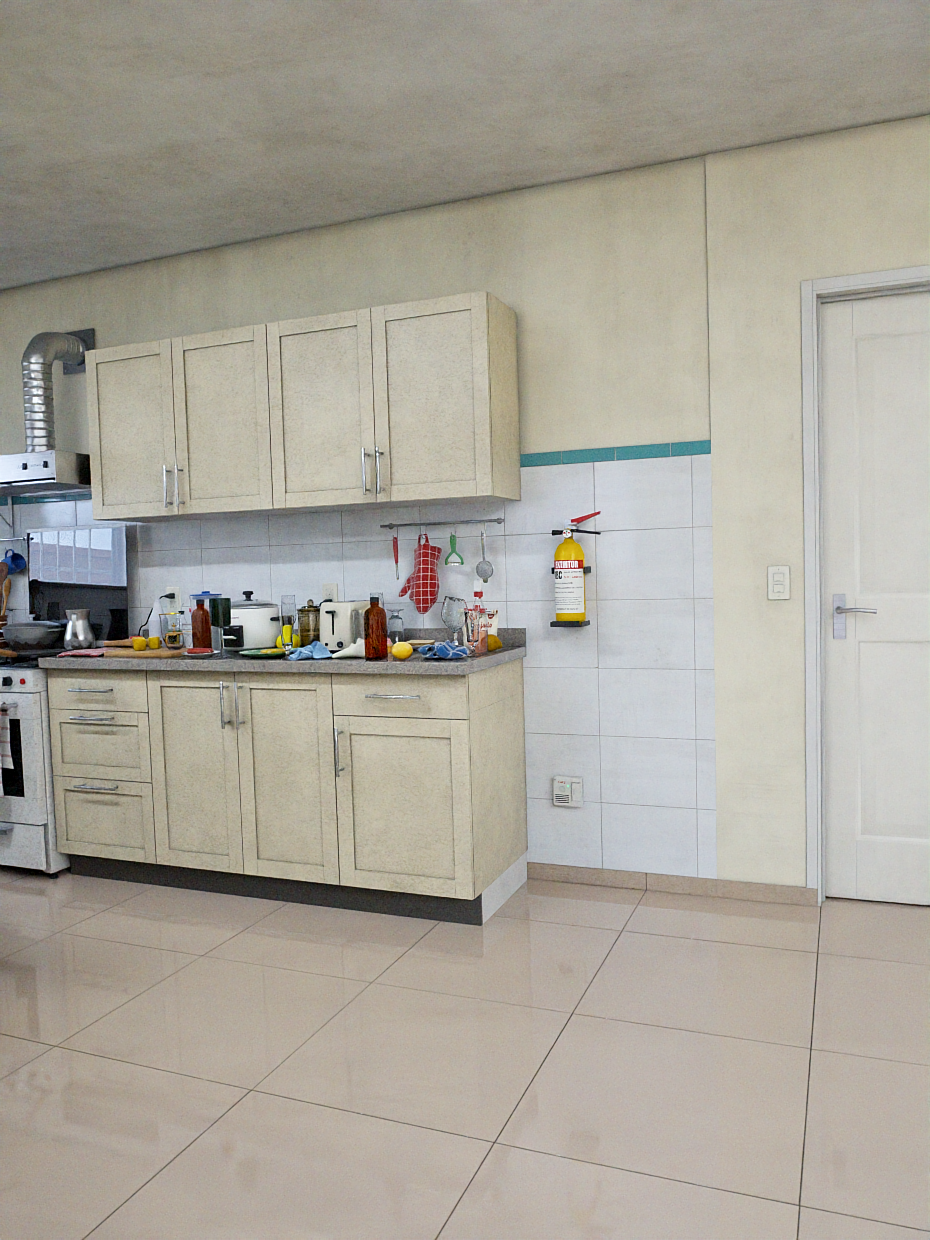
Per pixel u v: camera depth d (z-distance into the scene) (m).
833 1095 2.075
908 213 2.985
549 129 2.990
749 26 2.432
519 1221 1.705
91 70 2.547
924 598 3.116
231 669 3.328
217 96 2.715
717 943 2.939
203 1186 1.828
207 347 3.646
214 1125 2.034
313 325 3.455
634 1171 1.838
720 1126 1.976
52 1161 1.917
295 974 2.804
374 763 3.191
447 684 3.062
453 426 3.283
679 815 3.389
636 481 3.369
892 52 2.571
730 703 3.296
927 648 3.132
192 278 4.034
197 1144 1.966
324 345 3.452
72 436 4.339
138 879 3.687
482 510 3.597
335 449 3.463
